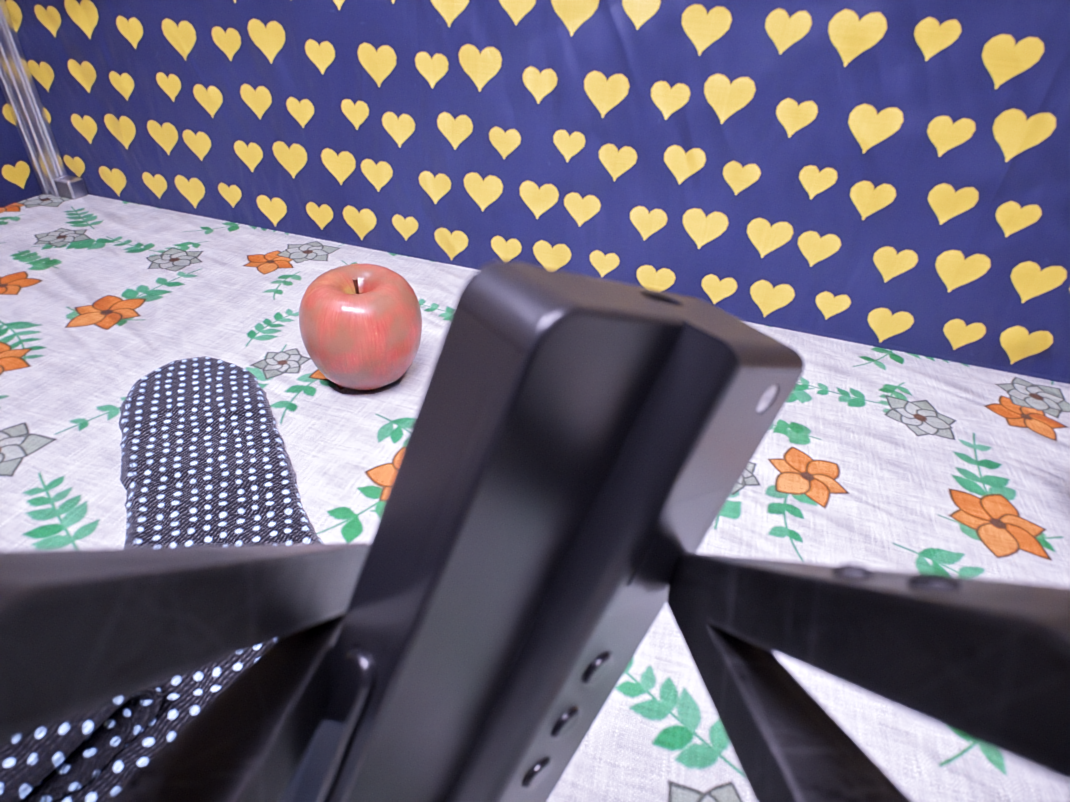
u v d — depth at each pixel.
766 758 0.075
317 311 0.361
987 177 0.415
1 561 0.050
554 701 0.103
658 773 0.228
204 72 0.536
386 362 0.379
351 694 0.082
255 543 0.291
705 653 0.094
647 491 0.086
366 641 0.082
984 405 0.440
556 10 0.434
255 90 0.532
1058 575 0.318
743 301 0.509
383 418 0.384
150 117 0.577
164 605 0.053
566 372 0.067
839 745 0.075
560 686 0.101
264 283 0.516
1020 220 0.423
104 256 0.536
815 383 0.449
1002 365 0.478
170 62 0.540
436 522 0.072
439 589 0.074
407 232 0.565
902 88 0.402
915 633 0.051
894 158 0.424
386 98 0.503
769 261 0.486
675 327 0.079
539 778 0.119
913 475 0.374
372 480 0.340
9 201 0.613
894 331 0.488
